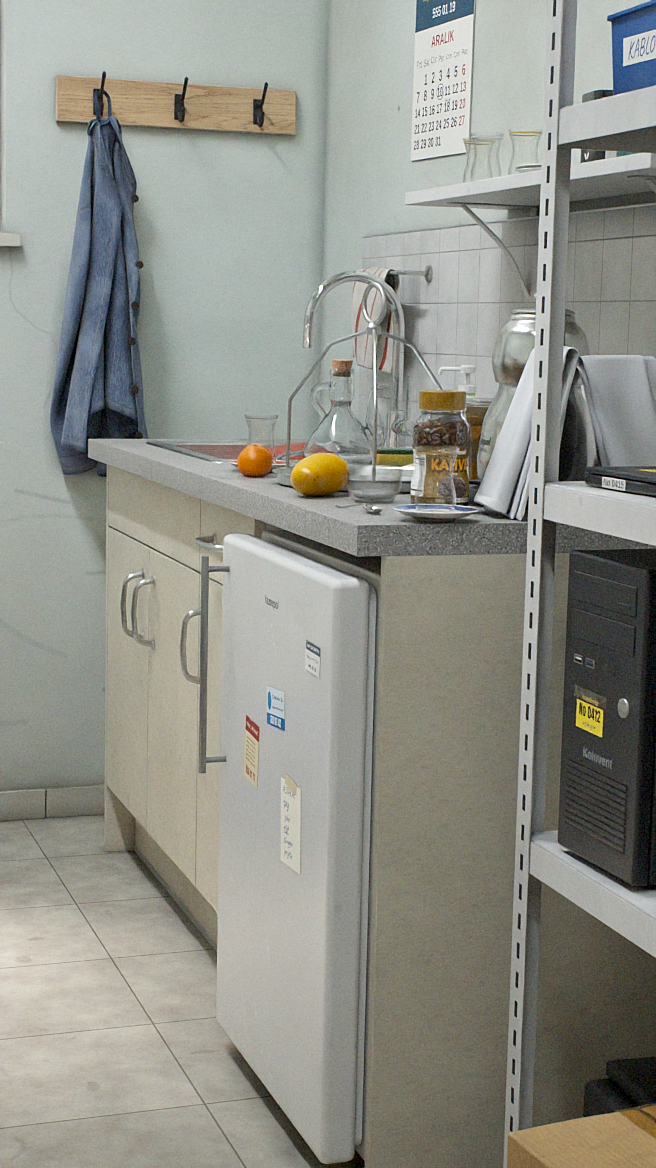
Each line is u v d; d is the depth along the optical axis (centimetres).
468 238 349.2
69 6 406.4
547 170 215.2
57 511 421.1
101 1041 296.7
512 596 240.0
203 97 416.9
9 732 424.6
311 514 248.9
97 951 339.1
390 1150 245.4
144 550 360.9
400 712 237.0
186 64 416.6
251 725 271.3
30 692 424.9
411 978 242.9
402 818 239.2
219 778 311.9
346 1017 243.3
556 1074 252.2
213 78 419.0
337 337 424.7
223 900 288.7
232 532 300.8
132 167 415.8
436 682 238.1
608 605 206.4
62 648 425.9
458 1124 248.2
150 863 390.7
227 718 284.0
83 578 425.2
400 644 235.7
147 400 424.4
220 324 427.5
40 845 406.8
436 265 364.6
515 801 244.3
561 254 219.0
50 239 412.1
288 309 432.3
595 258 300.1
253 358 431.2
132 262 403.7
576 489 211.8
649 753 201.8
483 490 248.7
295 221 429.9
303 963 250.3
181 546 333.0
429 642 237.0
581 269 304.9
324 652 238.8
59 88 406.2
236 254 426.4
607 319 296.6
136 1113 270.0
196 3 415.4
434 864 241.7
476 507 258.5
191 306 424.7
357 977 243.3
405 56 380.2
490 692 240.8
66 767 430.2
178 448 363.2
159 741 352.7
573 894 213.7
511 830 244.7
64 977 325.3
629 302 289.5
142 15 411.8
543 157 216.2
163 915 360.6
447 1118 247.6
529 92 324.4
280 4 421.7
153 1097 275.7
